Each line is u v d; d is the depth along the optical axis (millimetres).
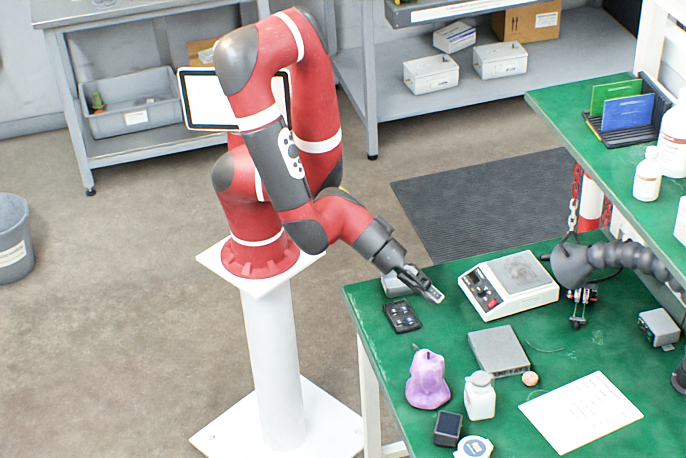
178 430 3115
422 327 2324
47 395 3263
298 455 2997
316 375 3266
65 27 3669
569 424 2074
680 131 1881
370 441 2751
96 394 3254
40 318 3557
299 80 2095
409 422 2103
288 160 2013
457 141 4292
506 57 4283
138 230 3927
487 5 3733
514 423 2085
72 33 4309
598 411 2097
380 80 4375
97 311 3569
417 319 2328
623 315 2318
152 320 3516
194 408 3183
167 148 4089
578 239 2171
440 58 4305
